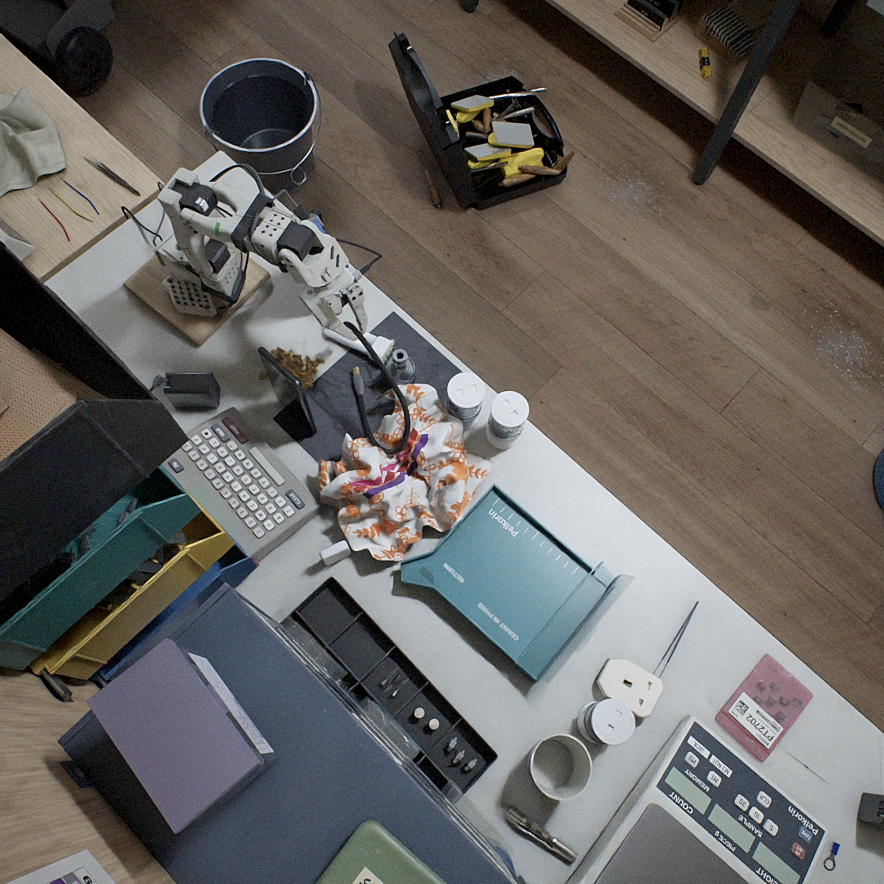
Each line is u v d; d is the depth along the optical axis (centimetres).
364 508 99.2
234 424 105.2
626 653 100.2
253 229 87.0
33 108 128.6
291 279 116.5
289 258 86.1
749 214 231.3
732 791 91.4
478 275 221.4
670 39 226.2
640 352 215.1
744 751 96.8
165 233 118.4
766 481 204.0
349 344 111.7
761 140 215.3
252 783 52.8
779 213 231.7
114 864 45.8
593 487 107.4
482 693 98.0
